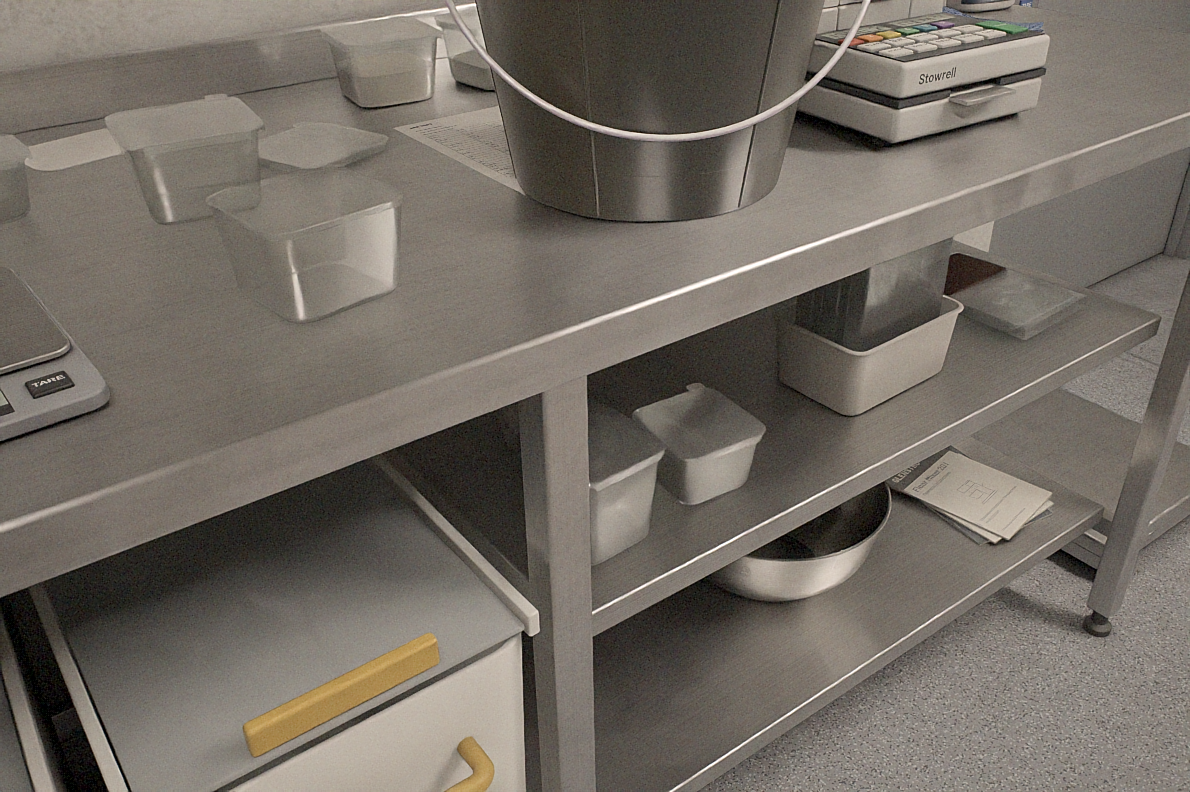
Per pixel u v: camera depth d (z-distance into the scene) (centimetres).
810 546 147.7
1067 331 135.2
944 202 83.7
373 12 122.4
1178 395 141.0
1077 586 174.9
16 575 50.3
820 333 128.5
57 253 77.1
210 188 88.7
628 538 100.5
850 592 139.9
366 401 58.4
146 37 109.1
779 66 75.7
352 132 101.8
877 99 93.1
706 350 132.6
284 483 57.3
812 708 125.0
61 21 103.9
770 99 77.0
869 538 128.0
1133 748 146.0
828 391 118.8
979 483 158.5
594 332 66.5
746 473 109.4
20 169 94.0
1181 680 156.6
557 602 80.4
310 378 60.4
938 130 95.6
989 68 95.5
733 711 122.6
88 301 69.9
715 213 80.8
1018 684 156.6
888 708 153.0
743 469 110.0
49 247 78.1
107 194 87.9
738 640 132.6
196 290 71.1
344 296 69.8
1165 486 185.3
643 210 79.4
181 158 95.8
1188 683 156.1
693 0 69.1
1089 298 143.4
